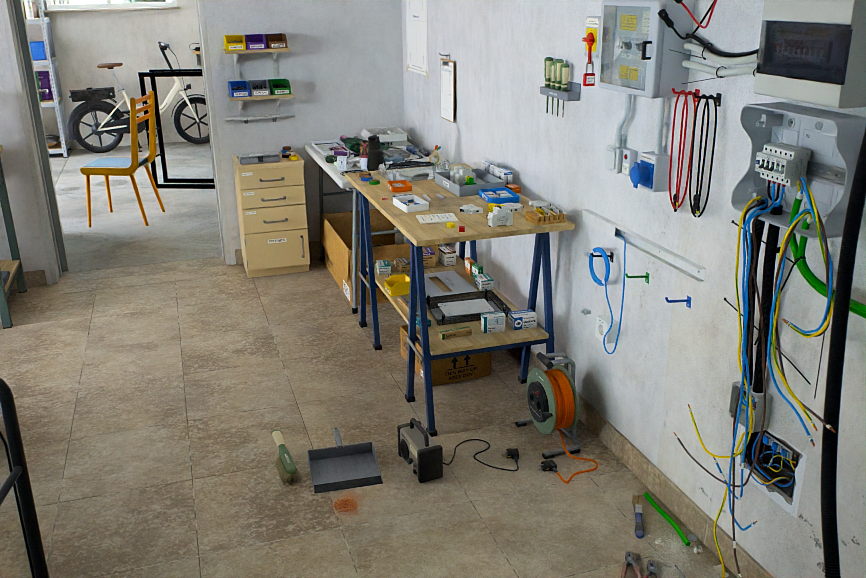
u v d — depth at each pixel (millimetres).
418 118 4984
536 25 3285
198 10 4791
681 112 2431
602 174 2926
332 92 5083
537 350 3676
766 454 2356
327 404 3476
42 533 2679
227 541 2627
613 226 2843
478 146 4070
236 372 3780
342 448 3073
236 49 4662
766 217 2007
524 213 3242
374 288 3933
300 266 5079
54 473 3012
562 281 3345
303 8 4869
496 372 3734
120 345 4088
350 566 2504
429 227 3079
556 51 3148
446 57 4321
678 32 2318
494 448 3125
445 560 2523
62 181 7634
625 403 2968
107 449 3164
